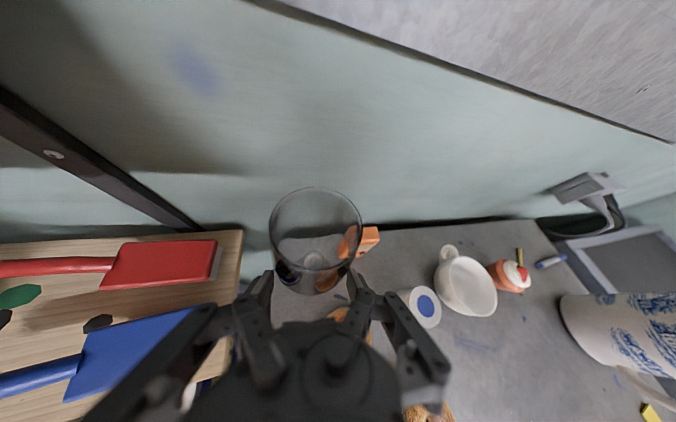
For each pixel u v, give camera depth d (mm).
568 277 486
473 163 262
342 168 215
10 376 133
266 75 116
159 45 95
